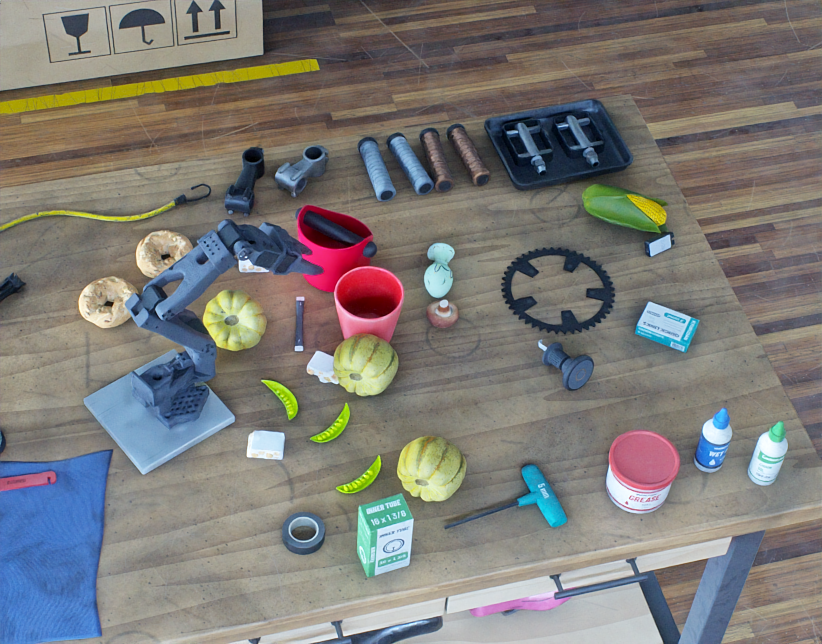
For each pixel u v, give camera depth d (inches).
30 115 158.89
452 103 163.00
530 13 172.70
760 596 127.84
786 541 131.28
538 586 94.42
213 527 89.51
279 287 101.03
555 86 165.40
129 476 91.41
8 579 86.75
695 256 104.47
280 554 88.61
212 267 86.94
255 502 90.70
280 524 89.85
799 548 130.91
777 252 151.94
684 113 163.73
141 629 85.25
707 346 99.65
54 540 88.44
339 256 97.81
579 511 91.38
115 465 91.84
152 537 88.91
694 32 172.01
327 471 92.29
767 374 98.45
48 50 158.62
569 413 95.80
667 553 95.55
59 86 161.77
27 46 157.60
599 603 116.17
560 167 109.02
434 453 89.06
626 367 98.27
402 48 168.03
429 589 87.91
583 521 90.96
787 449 91.33
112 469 91.66
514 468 93.06
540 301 101.34
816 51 170.98
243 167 106.51
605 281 102.55
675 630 116.05
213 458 92.48
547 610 115.60
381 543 85.73
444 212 105.90
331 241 103.11
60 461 91.77
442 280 99.89
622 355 98.86
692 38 171.35
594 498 92.00
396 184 107.34
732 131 162.36
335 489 91.53
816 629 126.18
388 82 164.55
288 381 96.31
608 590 116.90
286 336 98.52
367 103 162.38
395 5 172.46
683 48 170.23
